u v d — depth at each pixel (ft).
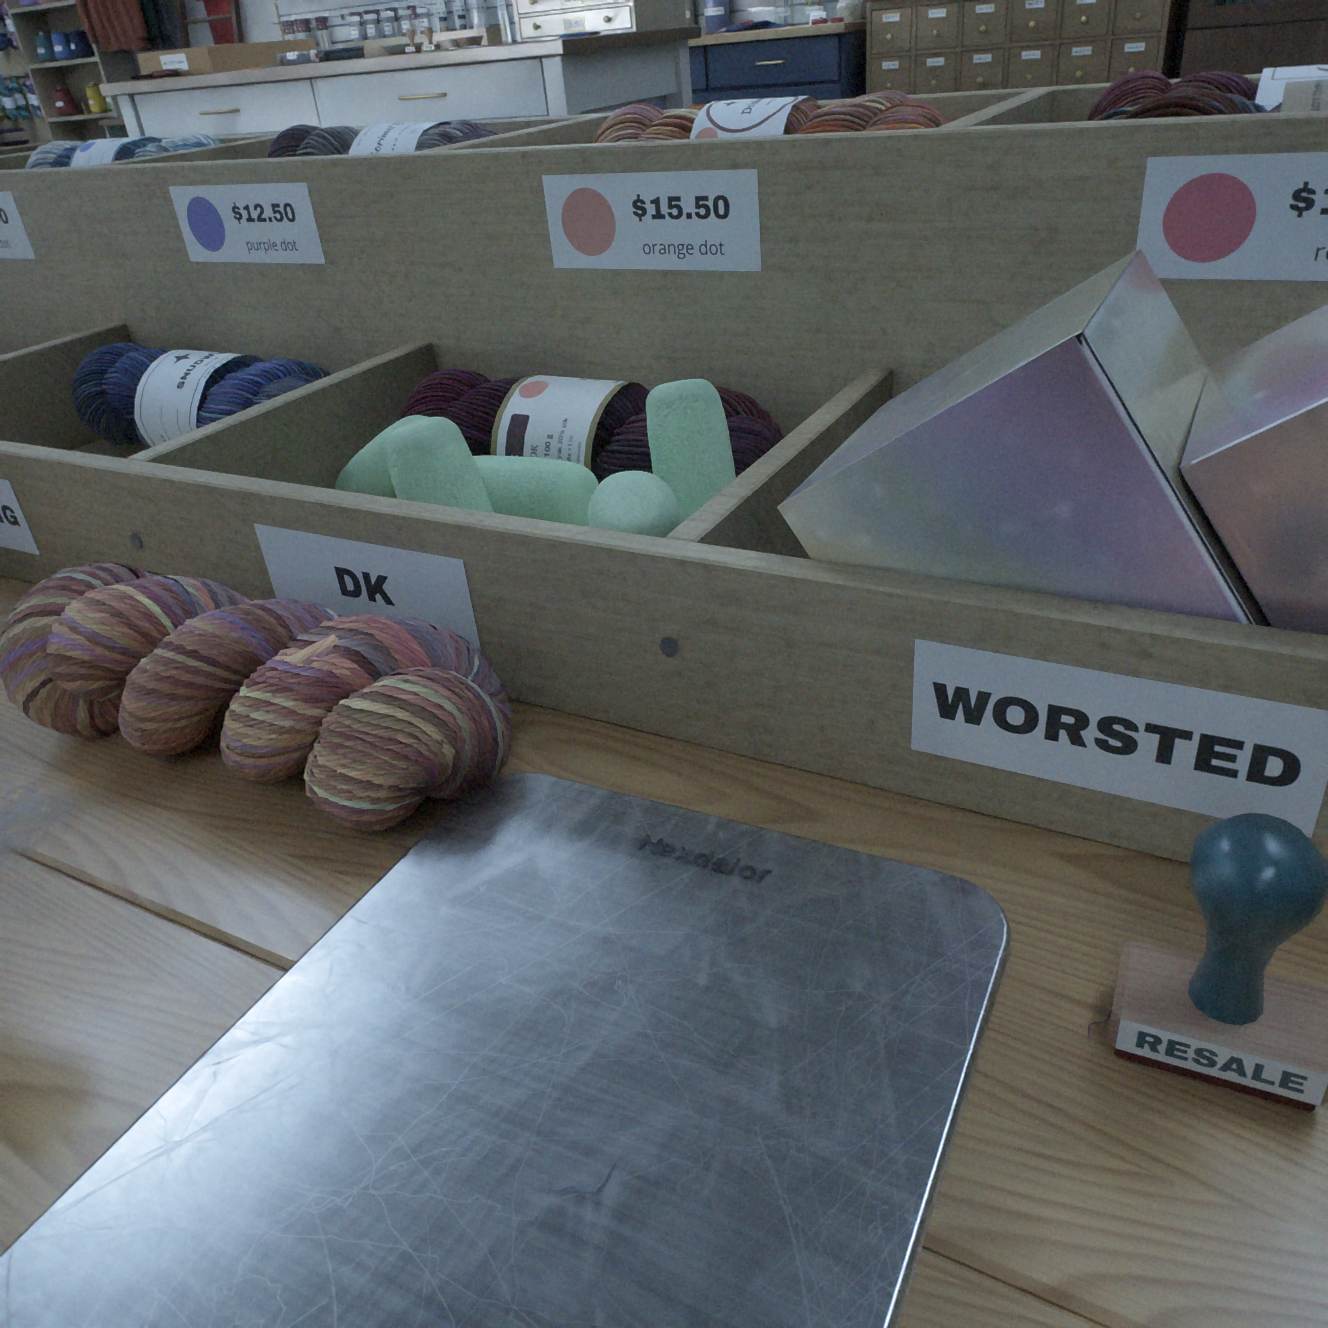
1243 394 0.984
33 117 23.687
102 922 1.079
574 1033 0.834
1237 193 1.331
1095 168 1.393
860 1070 0.783
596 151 1.715
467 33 11.205
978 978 0.847
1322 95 1.366
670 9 10.087
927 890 0.935
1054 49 12.907
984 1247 0.723
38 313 2.623
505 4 17.149
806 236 1.619
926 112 1.856
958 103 2.005
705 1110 0.765
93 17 20.231
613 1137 0.753
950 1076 0.772
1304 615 0.915
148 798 1.258
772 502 1.330
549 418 1.720
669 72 10.385
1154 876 1.008
